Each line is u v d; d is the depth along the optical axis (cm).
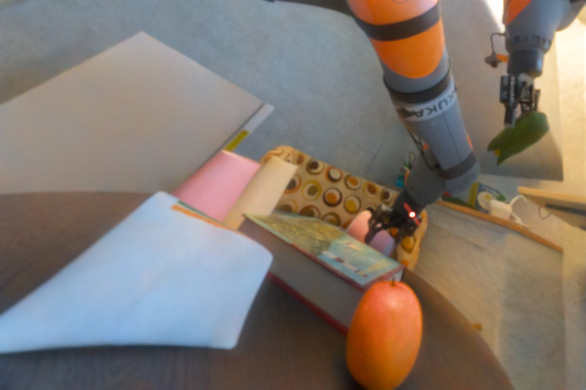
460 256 70.2
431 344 25.8
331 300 23.8
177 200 19.4
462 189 41.3
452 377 21.7
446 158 36.9
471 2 99.4
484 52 105.7
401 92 31.2
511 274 57.9
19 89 80.5
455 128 36.9
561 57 137.2
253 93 125.6
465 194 131.8
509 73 42.3
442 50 28.5
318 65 154.5
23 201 21.6
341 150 147.6
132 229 16.1
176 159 66.3
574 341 63.5
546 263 69.5
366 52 184.0
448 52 123.2
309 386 15.1
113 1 101.6
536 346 56.0
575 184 87.9
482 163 143.2
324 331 20.8
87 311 12.4
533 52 38.4
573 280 71.4
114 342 12.7
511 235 62.5
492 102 115.3
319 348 18.6
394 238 50.5
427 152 44.8
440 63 29.5
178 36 112.3
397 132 177.2
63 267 16.4
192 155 69.4
